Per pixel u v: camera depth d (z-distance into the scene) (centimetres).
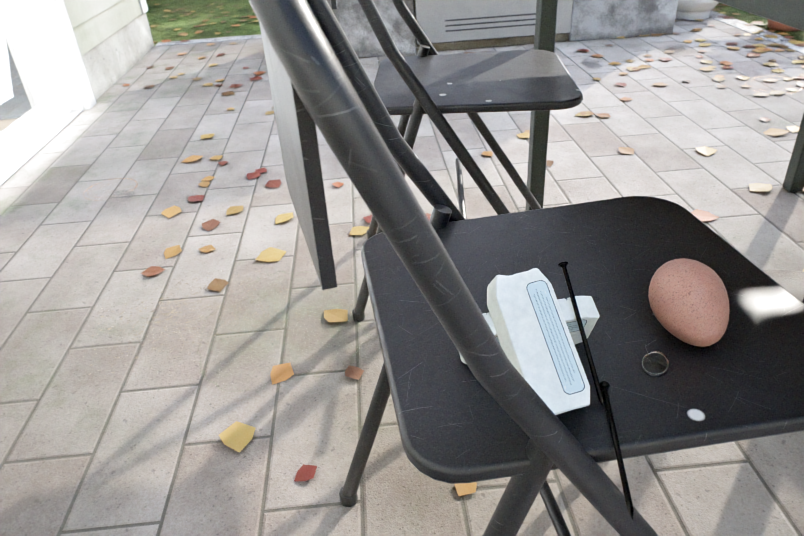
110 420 112.5
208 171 207.1
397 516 92.5
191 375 121.6
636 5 319.7
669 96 244.6
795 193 170.8
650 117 226.3
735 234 154.5
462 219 74.4
